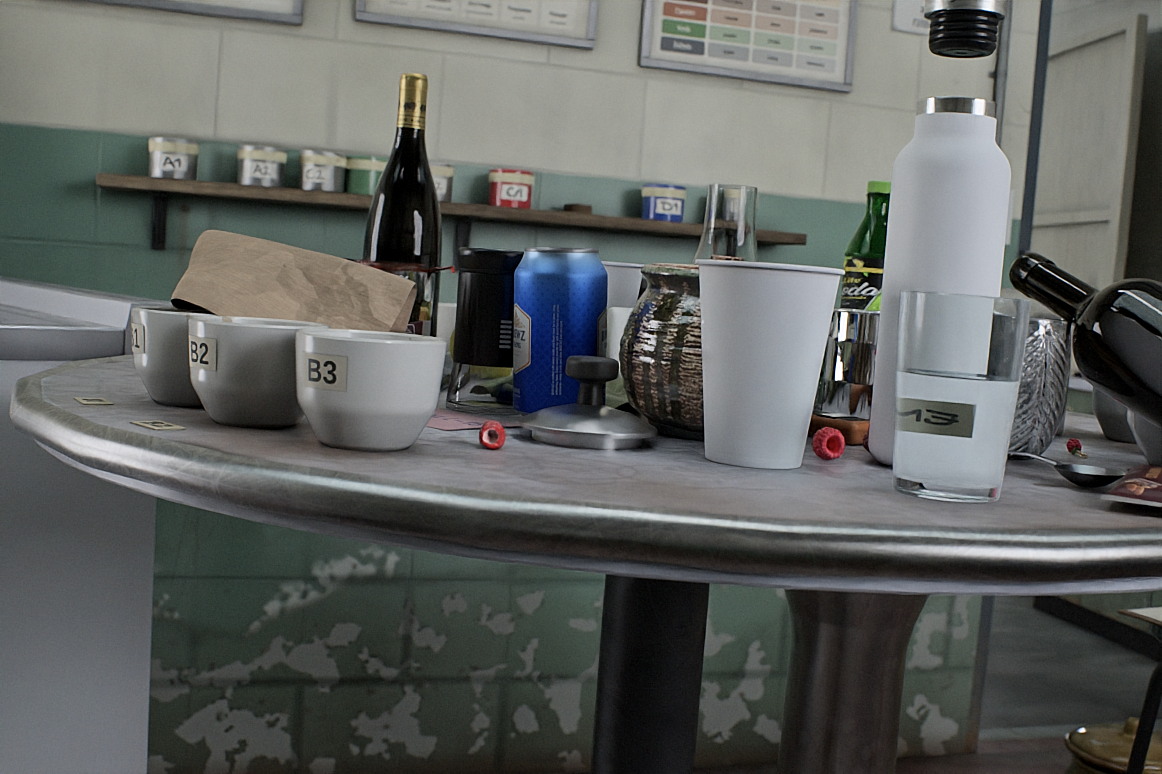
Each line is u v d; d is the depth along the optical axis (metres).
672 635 1.051
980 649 2.818
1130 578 0.610
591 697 2.568
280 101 2.282
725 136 2.524
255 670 2.374
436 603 2.458
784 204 2.574
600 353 0.886
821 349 0.754
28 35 2.154
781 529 0.564
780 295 0.729
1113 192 4.336
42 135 2.177
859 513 0.619
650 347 0.844
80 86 2.186
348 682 2.425
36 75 2.164
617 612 1.063
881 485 0.718
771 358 0.737
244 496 0.621
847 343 1.041
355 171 2.248
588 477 0.670
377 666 2.438
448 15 2.338
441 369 0.718
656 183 2.495
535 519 0.572
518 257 0.921
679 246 2.521
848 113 2.593
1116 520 0.651
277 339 0.744
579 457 0.742
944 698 2.802
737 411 0.747
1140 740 1.642
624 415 0.805
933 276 0.769
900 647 1.584
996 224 0.771
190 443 0.682
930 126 0.779
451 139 2.375
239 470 0.623
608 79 2.446
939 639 2.782
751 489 0.670
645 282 1.456
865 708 1.572
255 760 2.391
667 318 0.841
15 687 1.319
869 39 2.589
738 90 2.522
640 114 2.471
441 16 2.335
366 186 2.248
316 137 2.306
